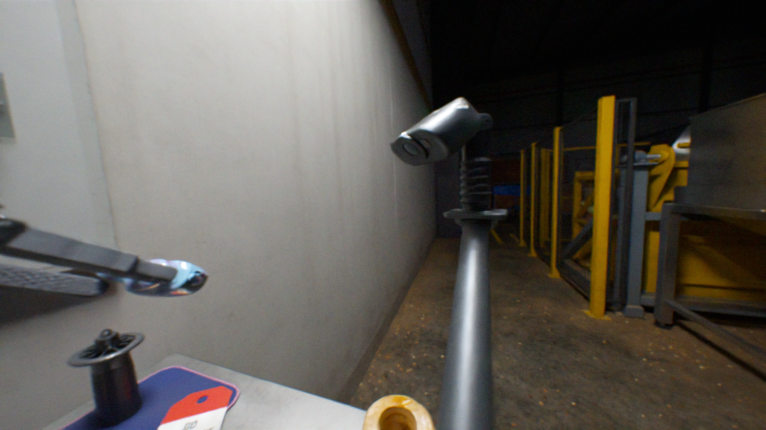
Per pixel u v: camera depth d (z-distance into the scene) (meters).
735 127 1.166
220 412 0.302
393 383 1.178
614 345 1.404
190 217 0.460
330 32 0.971
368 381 1.195
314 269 0.839
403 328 1.644
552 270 2.493
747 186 1.121
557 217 2.391
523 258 3.162
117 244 0.352
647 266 1.767
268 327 0.638
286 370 0.700
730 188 1.192
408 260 2.273
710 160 1.286
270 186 0.653
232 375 0.370
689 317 1.360
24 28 0.279
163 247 0.418
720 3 6.987
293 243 0.738
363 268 1.250
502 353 1.366
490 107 10.055
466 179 0.266
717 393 1.067
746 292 1.629
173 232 0.433
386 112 1.682
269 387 0.344
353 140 1.160
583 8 6.715
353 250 1.140
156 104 0.412
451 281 2.453
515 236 4.582
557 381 1.159
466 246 0.225
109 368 0.286
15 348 0.279
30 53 0.282
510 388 1.127
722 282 1.636
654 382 1.136
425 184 3.408
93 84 0.341
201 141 0.482
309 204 0.818
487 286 0.184
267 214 0.642
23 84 0.277
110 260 0.159
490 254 3.400
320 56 0.898
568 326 1.608
